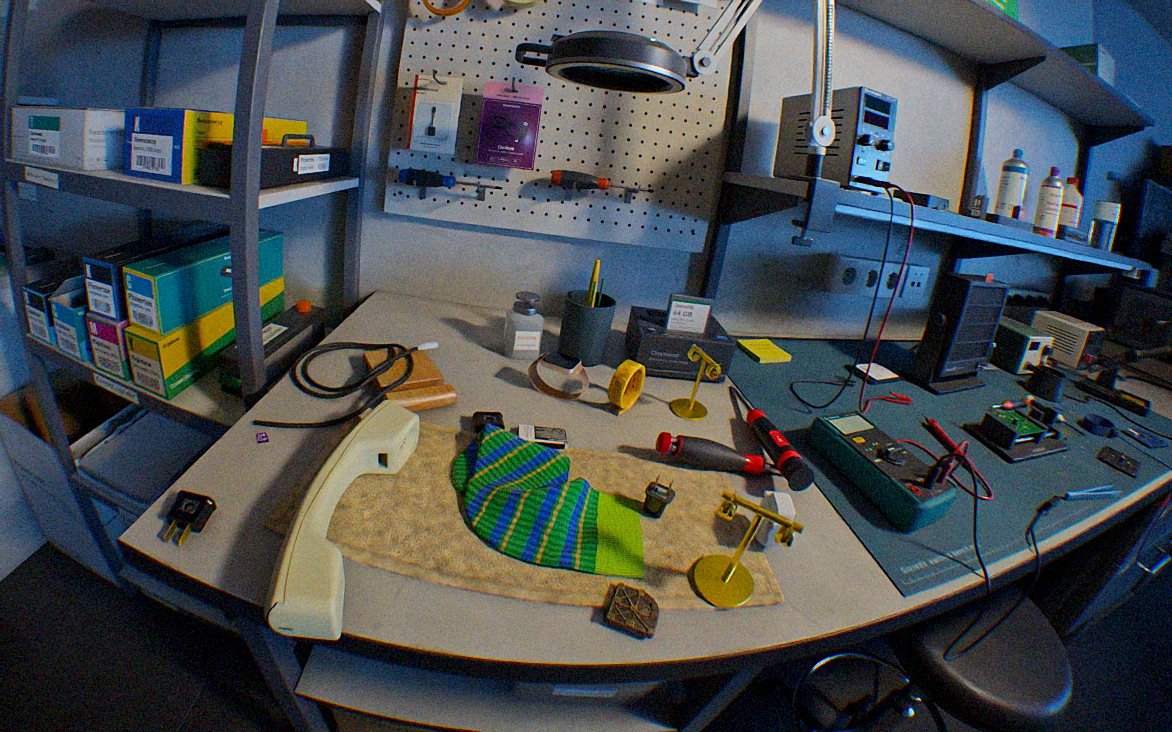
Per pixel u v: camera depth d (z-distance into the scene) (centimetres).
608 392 47.7
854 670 56.9
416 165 73.0
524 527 27.9
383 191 75.8
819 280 76.9
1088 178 67.8
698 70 45.6
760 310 78.0
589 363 58.9
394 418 34.2
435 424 41.5
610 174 72.6
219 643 56.0
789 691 52.2
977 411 43.6
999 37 52.6
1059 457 28.7
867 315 78.0
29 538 52.4
